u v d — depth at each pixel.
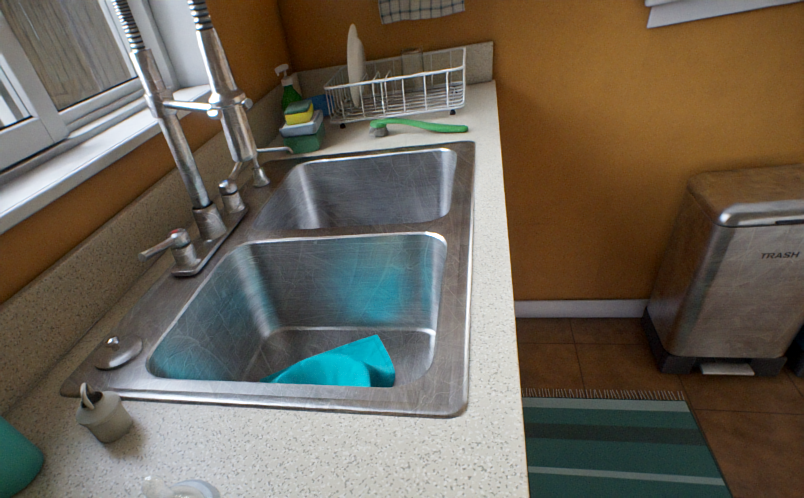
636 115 1.356
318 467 0.431
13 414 0.566
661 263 1.571
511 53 1.317
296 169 1.076
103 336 0.665
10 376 0.572
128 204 0.786
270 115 1.271
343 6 1.326
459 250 0.672
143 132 0.804
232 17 1.110
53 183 0.642
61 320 0.640
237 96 0.554
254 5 1.217
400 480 0.405
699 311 1.382
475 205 0.776
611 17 1.222
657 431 1.403
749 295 1.317
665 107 1.328
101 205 0.730
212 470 0.449
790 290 1.284
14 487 0.463
